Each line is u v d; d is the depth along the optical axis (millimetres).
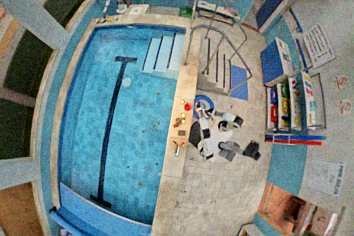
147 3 2915
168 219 1281
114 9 2610
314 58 1079
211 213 2001
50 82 1354
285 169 1616
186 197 2095
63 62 1569
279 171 1776
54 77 1428
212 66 2049
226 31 2830
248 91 2506
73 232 906
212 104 2403
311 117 1057
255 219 1829
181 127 1523
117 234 1258
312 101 1077
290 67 1705
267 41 2736
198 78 1991
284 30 1880
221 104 2445
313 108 1046
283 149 1854
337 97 610
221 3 2437
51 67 1303
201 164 2227
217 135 1183
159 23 1837
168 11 2950
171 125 1528
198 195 2100
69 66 1710
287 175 1500
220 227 1904
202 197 2089
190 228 1927
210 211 2013
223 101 2457
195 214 2007
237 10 2461
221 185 2132
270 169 2096
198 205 2052
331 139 670
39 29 807
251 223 1826
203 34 2780
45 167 1235
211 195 2093
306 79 1231
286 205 1862
